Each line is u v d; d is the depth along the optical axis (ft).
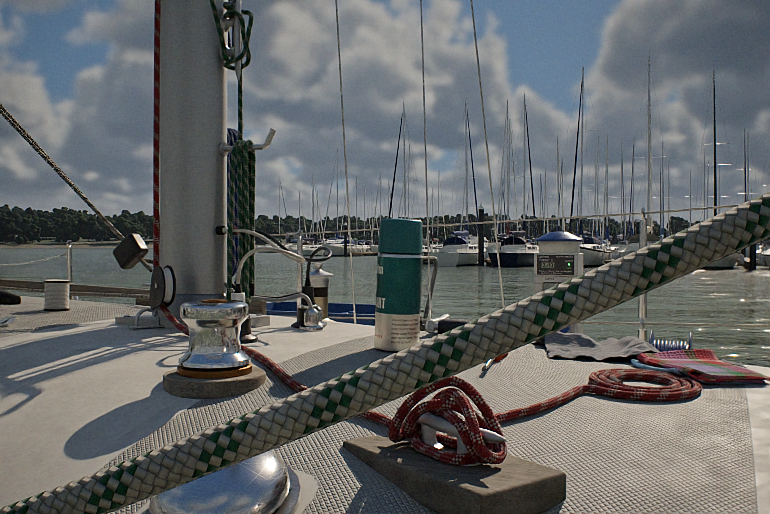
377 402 0.550
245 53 4.055
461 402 2.125
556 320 0.552
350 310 15.161
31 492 2.198
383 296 3.536
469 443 2.063
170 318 3.841
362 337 3.997
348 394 0.546
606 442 2.342
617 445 2.318
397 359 0.553
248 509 1.931
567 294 0.553
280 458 2.153
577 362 3.454
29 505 0.543
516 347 0.560
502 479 1.978
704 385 2.998
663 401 2.728
